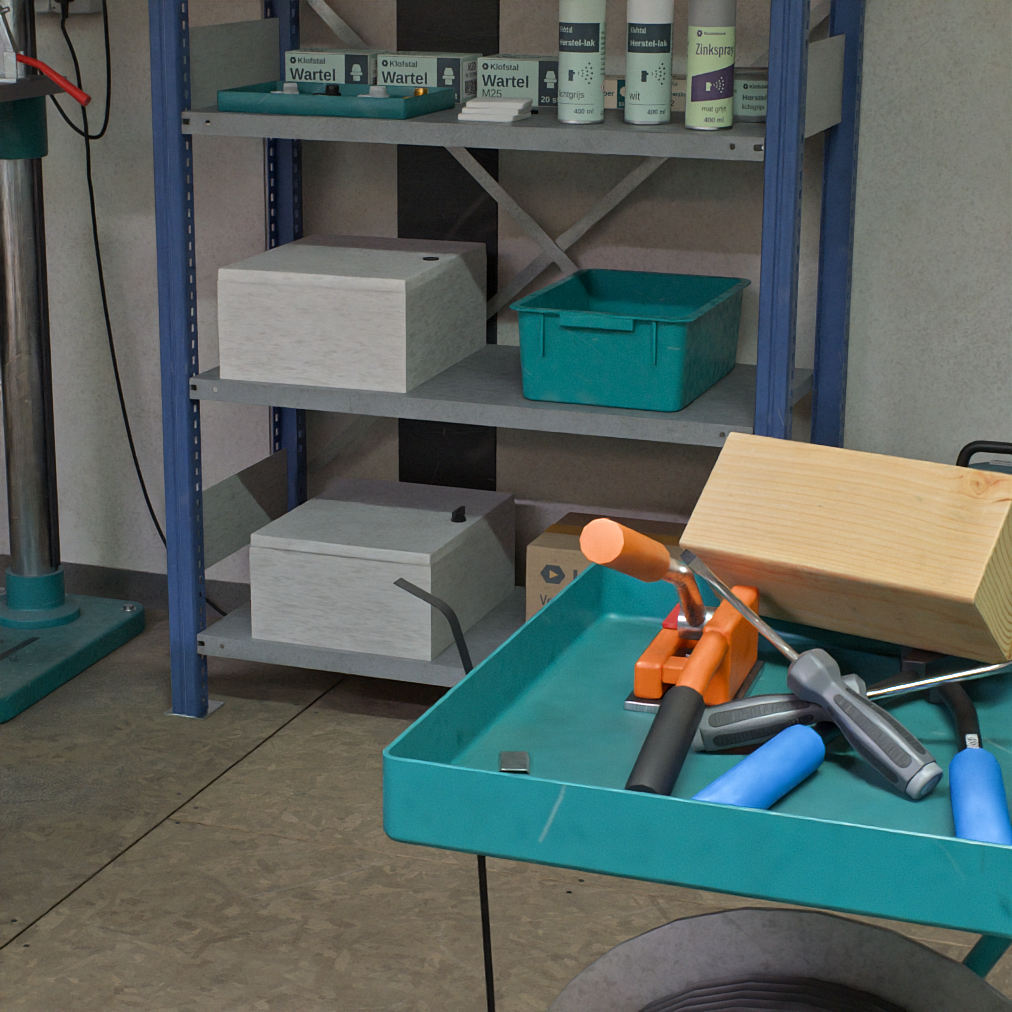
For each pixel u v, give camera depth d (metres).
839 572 1.358
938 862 1.081
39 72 3.806
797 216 3.029
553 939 2.805
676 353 3.161
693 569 1.324
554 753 1.301
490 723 1.334
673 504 3.683
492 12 3.575
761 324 3.066
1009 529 1.330
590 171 3.590
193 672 3.520
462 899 2.914
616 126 3.129
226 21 3.740
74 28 3.840
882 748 1.238
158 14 3.257
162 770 3.332
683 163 3.534
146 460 4.006
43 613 3.834
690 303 3.496
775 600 1.435
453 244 3.592
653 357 3.163
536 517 3.773
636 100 3.142
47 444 3.786
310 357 3.340
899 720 1.357
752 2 3.434
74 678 3.717
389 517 3.543
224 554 3.624
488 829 1.161
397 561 3.370
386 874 2.987
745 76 3.175
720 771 1.277
